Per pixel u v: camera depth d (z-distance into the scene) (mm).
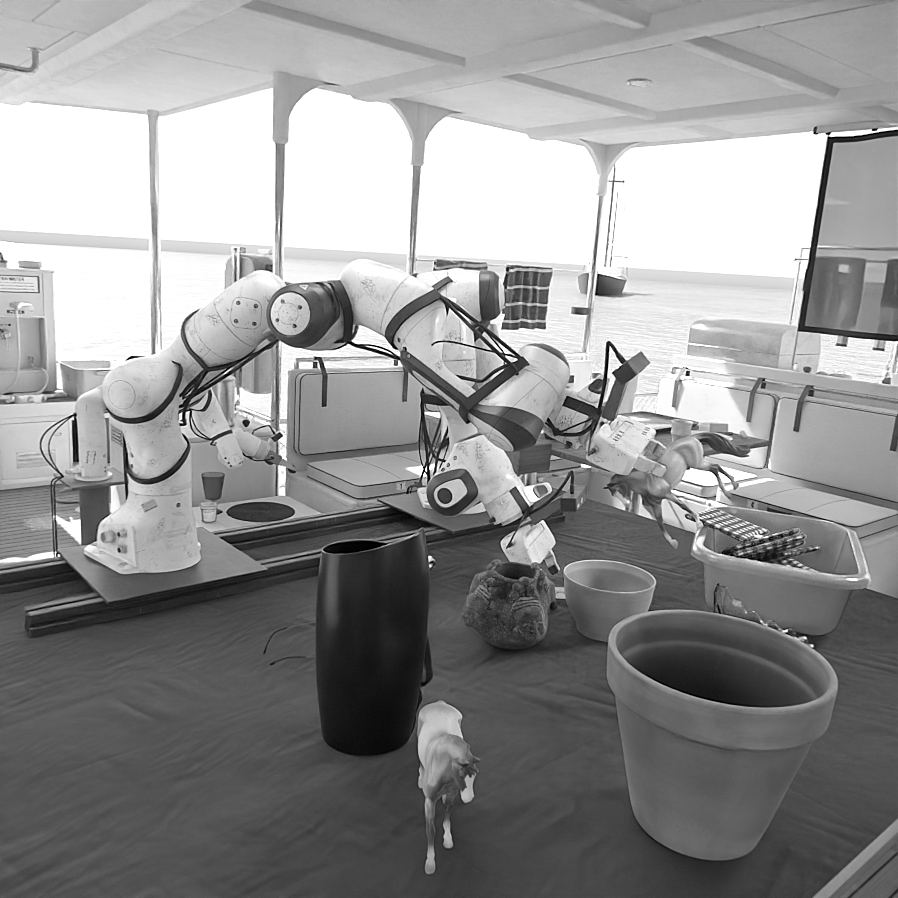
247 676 1234
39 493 4437
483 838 915
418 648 1035
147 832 890
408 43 2720
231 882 827
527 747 1097
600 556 1872
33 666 1223
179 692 1177
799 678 961
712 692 1034
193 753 1036
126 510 1501
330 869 853
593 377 3768
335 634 1009
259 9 2399
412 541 1002
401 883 840
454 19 2437
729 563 1475
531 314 4444
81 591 1499
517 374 1271
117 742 1049
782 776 857
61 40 2995
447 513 1601
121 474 3068
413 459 3710
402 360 1319
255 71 3291
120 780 974
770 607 1492
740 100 3246
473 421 1292
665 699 837
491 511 1580
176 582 1450
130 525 1480
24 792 942
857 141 3557
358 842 896
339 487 3366
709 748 833
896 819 996
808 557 1772
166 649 1302
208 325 1388
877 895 1860
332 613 1006
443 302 1342
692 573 1800
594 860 892
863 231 3532
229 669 1252
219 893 812
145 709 1128
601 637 1425
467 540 1903
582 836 929
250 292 1371
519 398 1254
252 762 1025
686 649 1041
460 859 880
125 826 897
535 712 1186
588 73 2975
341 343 1427
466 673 1287
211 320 1387
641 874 875
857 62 2612
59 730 1066
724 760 834
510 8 2303
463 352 1553
